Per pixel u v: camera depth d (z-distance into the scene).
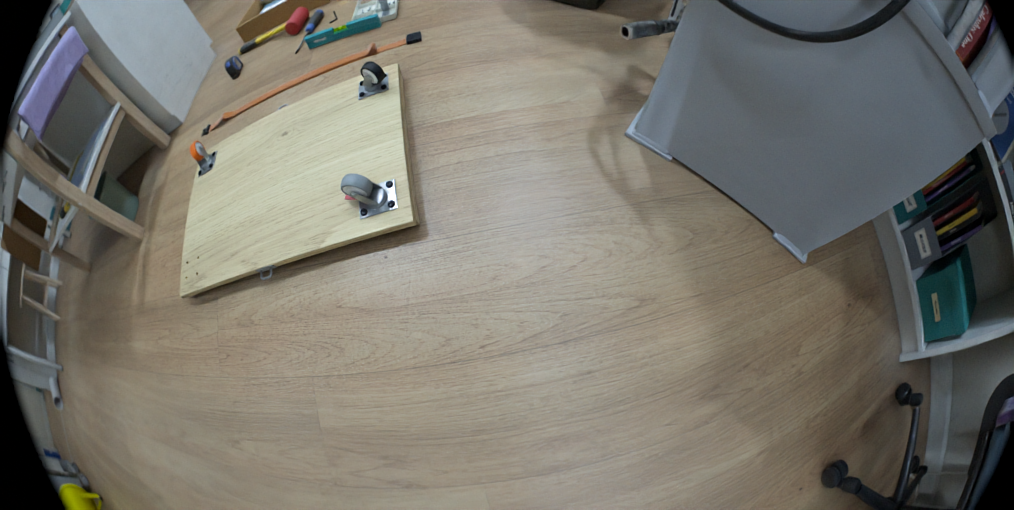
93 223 0.575
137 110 0.462
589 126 0.579
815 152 0.322
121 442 0.306
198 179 0.532
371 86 0.554
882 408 0.361
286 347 0.455
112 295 0.470
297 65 0.684
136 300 0.470
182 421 0.384
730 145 0.434
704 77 0.371
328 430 0.412
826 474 0.326
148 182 0.600
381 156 0.520
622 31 0.473
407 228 0.520
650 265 0.494
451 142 0.572
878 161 0.241
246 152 0.544
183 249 0.474
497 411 0.429
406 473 0.395
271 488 0.364
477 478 0.395
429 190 0.541
